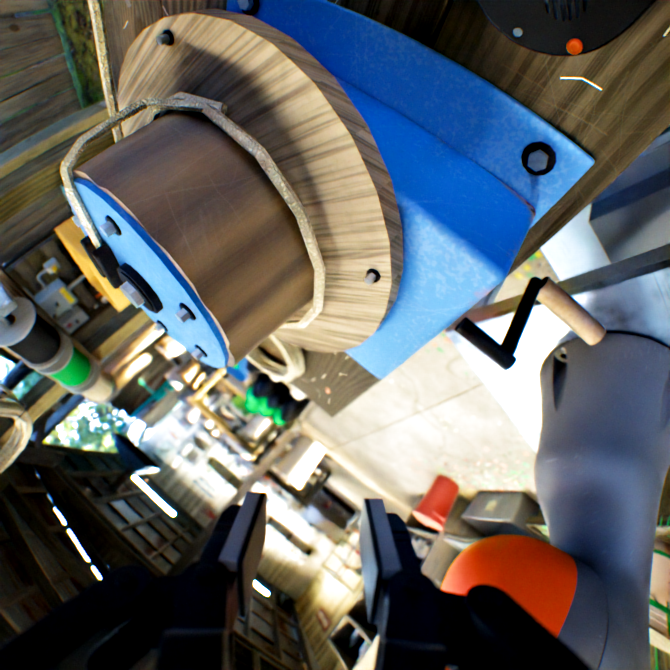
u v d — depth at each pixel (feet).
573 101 0.513
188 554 12.540
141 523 17.415
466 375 5.442
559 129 0.571
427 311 0.756
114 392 2.293
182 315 0.623
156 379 21.281
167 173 0.533
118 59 1.211
